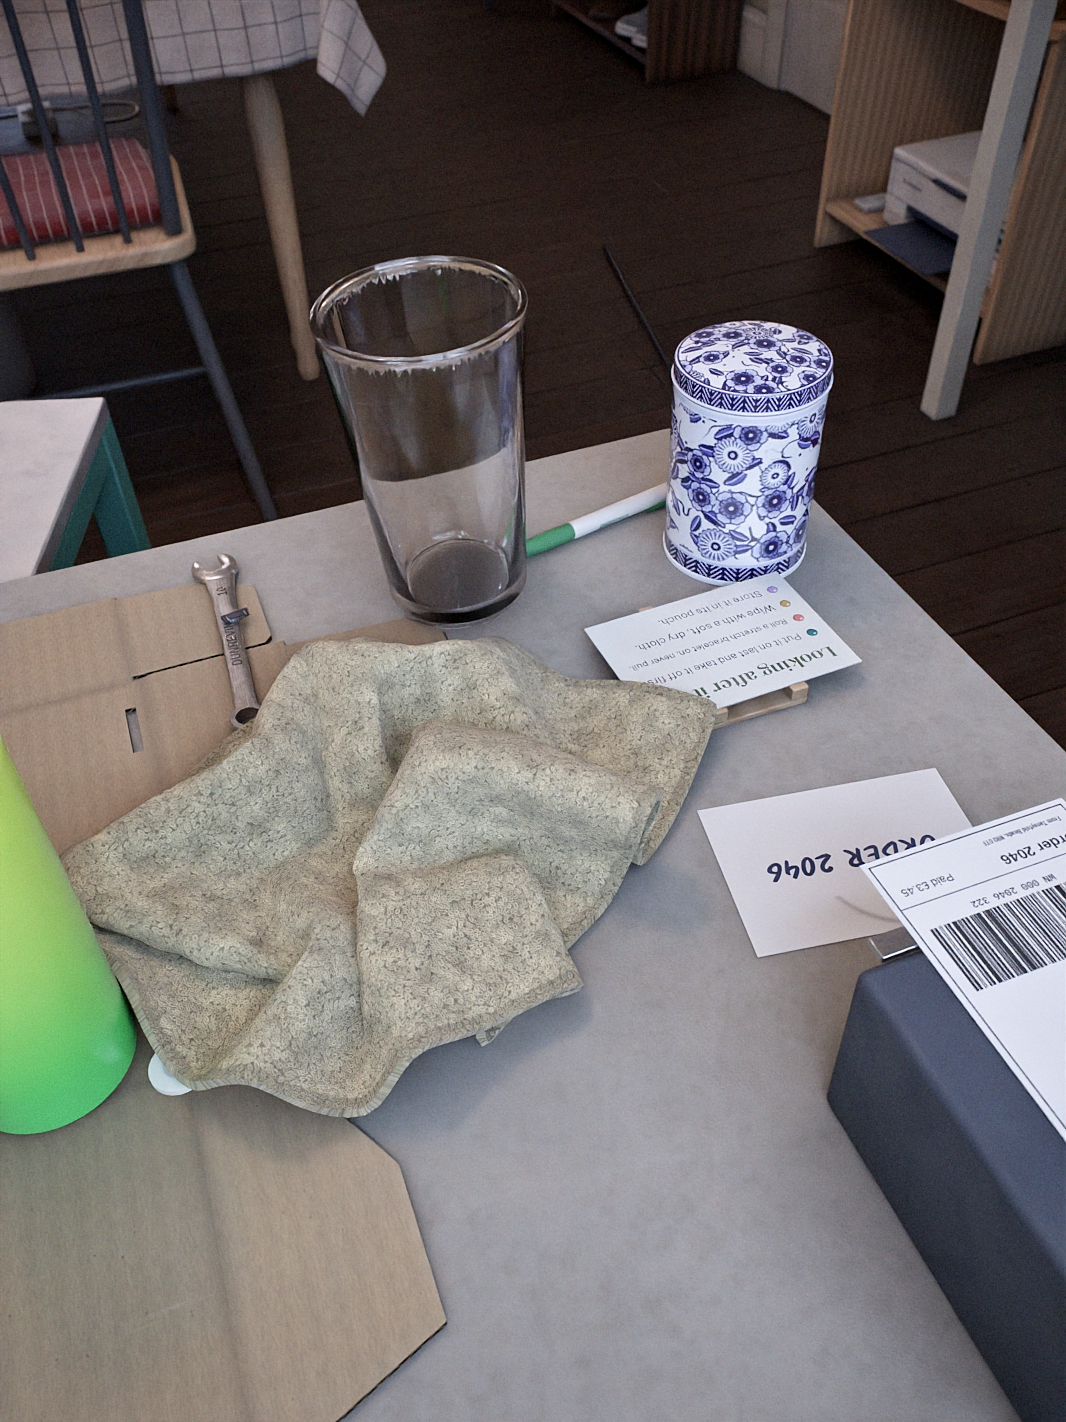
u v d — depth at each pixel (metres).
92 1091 0.402
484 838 0.473
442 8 4.148
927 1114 0.338
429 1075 0.419
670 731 0.518
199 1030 0.424
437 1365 0.353
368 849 0.452
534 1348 0.355
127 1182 0.392
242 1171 0.393
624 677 0.547
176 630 0.594
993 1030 0.340
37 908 0.350
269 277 2.667
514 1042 0.427
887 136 2.570
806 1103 0.407
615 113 3.355
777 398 0.537
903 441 2.106
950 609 1.773
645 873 0.479
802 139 3.163
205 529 1.980
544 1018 0.433
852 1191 0.385
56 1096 0.392
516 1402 0.345
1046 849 0.386
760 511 0.578
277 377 2.343
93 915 0.443
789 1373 0.348
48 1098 0.391
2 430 0.917
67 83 1.794
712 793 0.509
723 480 0.569
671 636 0.567
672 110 3.356
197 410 2.260
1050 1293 0.302
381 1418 0.343
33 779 0.523
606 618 0.595
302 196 2.994
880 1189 0.386
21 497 0.850
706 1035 0.426
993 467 2.039
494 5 4.158
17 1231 0.382
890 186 2.471
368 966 0.417
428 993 0.410
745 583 0.594
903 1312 0.359
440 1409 0.345
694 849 0.487
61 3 1.729
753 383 0.541
